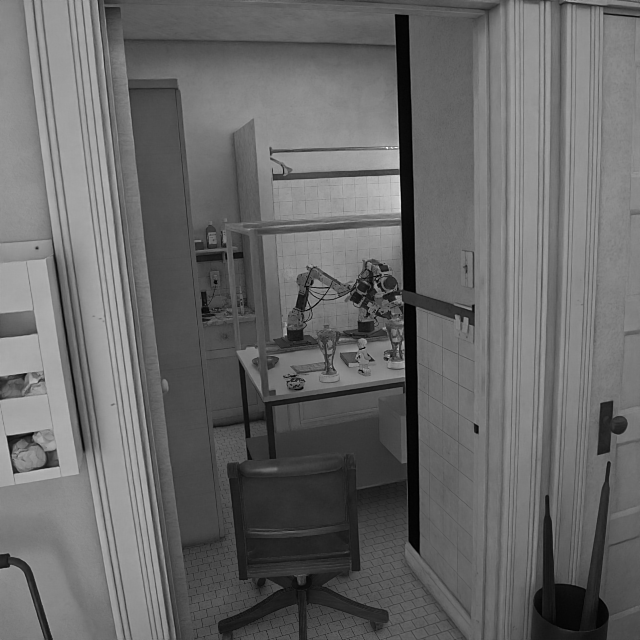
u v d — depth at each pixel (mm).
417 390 2276
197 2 1171
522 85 1344
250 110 4323
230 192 4390
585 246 1490
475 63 1434
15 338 1014
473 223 1762
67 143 1075
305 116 4459
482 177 1450
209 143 4276
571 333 1528
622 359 1630
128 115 1229
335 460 1800
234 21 3733
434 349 2101
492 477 1584
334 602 2153
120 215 1143
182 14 3523
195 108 4199
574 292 1506
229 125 4296
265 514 1873
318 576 2265
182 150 2421
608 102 1453
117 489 1226
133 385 1195
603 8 1396
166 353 2554
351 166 4647
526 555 1626
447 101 1818
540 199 1417
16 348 1017
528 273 1450
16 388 1055
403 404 3120
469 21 1648
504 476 1551
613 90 1451
